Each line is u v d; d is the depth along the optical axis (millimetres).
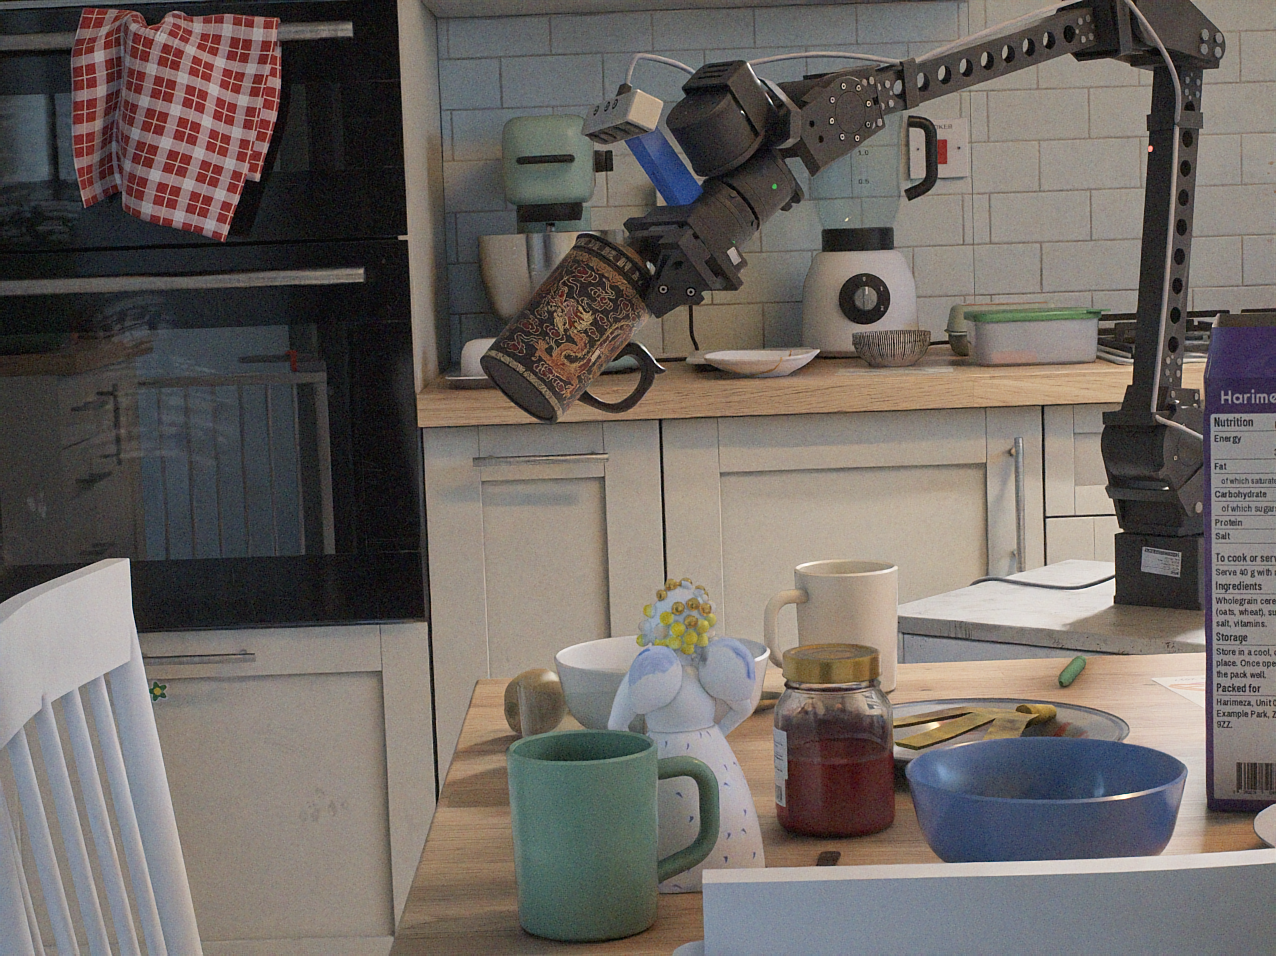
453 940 1246
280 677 3051
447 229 3552
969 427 3011
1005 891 871
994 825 1225
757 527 3031
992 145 3540
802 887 873
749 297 3563
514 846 1252
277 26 2872
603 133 1846
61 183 2956
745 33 3522
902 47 3525
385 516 3000
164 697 3053
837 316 3354
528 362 1774
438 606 3033
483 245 3227
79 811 3069
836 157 1884
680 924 1259
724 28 3522
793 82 1923
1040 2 3518
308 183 2956
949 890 871
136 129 2851
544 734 1287
